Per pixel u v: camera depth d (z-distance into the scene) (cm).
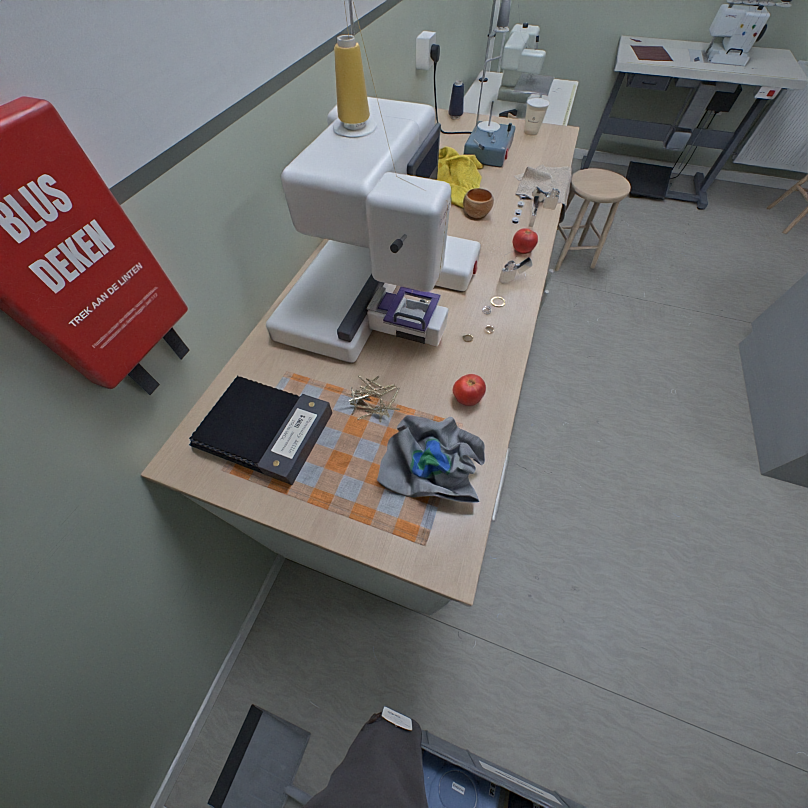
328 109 88.9
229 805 106.4
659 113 272.3
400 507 62.5
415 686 121.0
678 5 229.8
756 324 188.9
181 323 65.5
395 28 108.8
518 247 96.6
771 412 162.9
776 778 108.6
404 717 49.7
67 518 55.7
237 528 102.6
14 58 36.9
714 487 156.2
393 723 45.5
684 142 242.0
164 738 98.9
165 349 63.9
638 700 118.5
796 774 109.0
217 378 77.8
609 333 203.9
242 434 66.0
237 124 64.8
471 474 65.7
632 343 199.8
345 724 116.1
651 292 221.4
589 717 116.4
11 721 56.4
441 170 112.7
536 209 101.8
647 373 188.8
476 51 201.8
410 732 45.6
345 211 58.3
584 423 173.5
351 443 69.1
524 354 80.5
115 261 47.9
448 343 82.4
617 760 111.0
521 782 102.1
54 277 42.0
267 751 112.5
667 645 126.4
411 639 128.0
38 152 37.6
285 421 67.2
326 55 82.5
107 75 44.7
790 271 230.4
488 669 123.3
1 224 36.5
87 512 58.6
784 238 248.7
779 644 126.2
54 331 43.6
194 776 110.0
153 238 56.1
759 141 258.5
